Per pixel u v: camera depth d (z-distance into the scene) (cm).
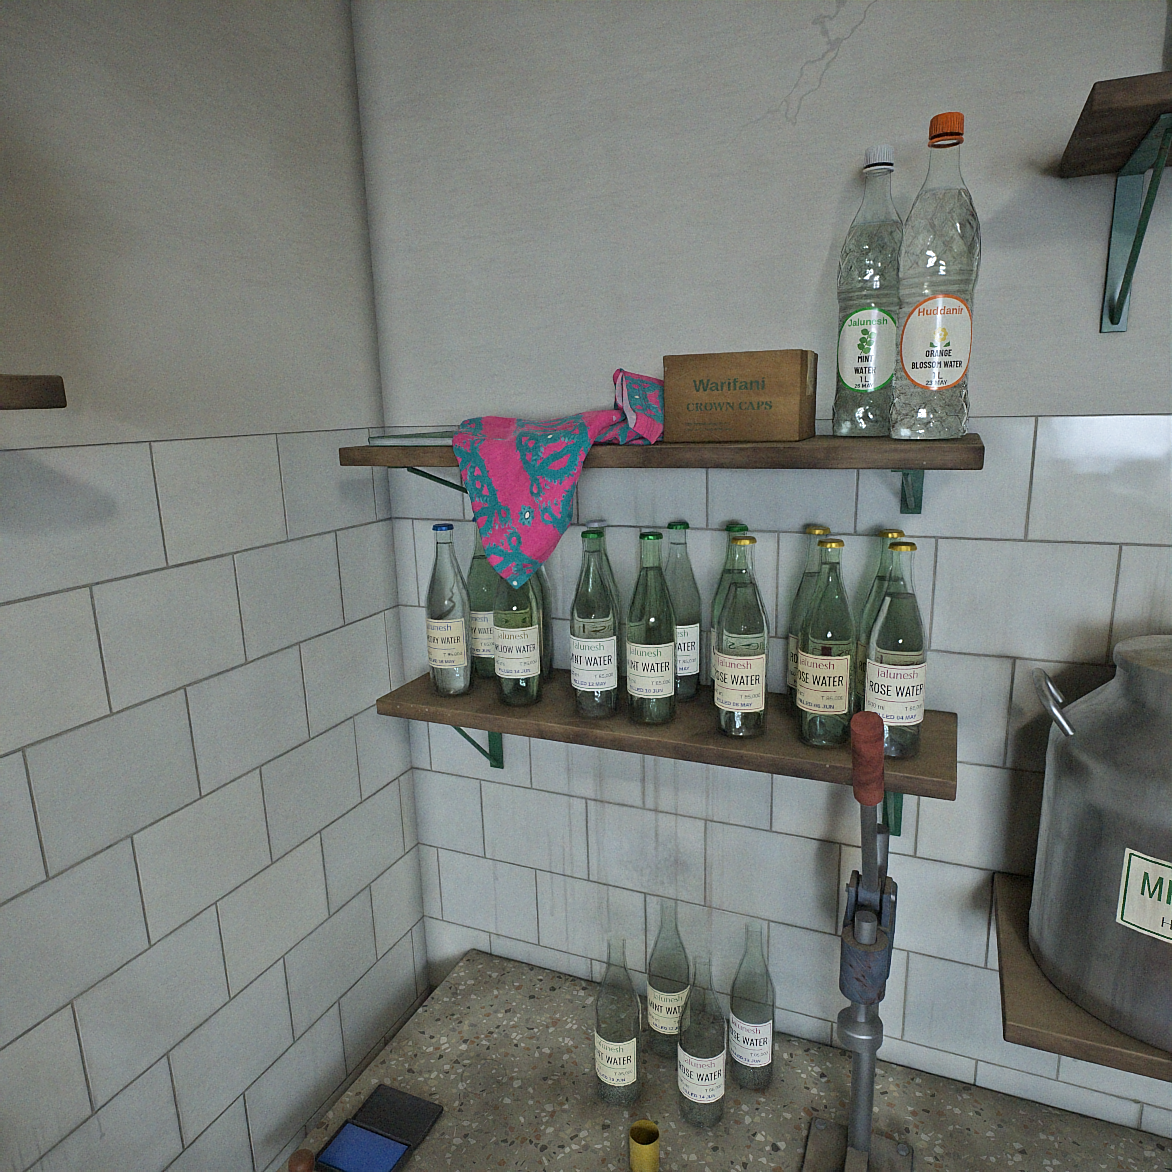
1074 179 91.8
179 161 97.2
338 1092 135.8
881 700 94.1
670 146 108.0
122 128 90.4
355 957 137.5
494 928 149.4
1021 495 100.6
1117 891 81.0
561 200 115.3
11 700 83.7
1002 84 92.5
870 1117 104.7
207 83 100.0
